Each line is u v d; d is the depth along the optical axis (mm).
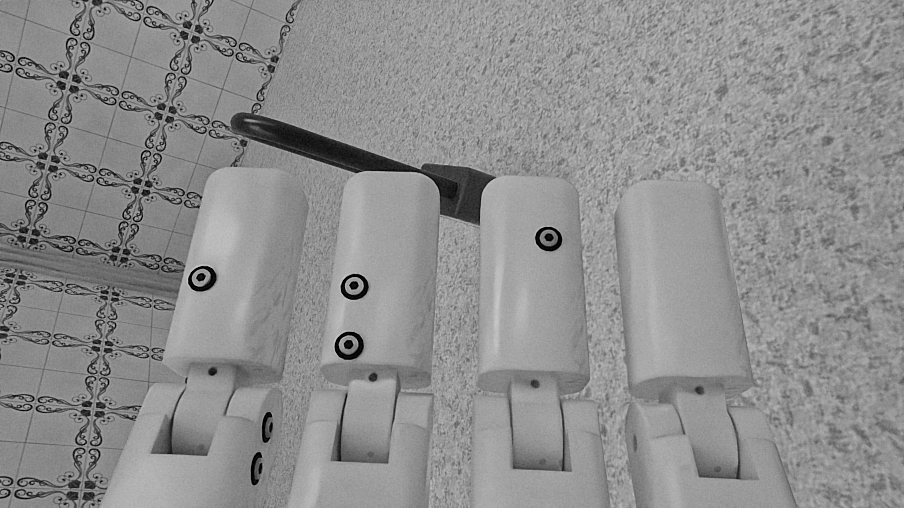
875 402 151
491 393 274
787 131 186
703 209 87
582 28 281
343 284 82
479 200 243
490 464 70
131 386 695
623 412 212
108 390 676
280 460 462
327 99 576
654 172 226
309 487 68
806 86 185
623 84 250
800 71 187
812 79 184
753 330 180
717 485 69
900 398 146
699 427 75
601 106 258
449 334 313
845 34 178
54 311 741
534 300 81
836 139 173
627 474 205
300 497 68
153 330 789
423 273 84
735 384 79
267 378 86
